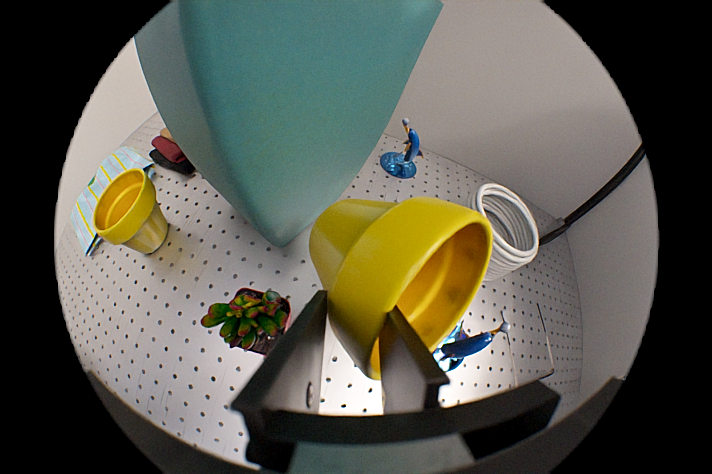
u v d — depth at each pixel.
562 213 0.433
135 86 0.255
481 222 0.089
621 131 0.170
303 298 0.247
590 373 0.218
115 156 0.234
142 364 0.154
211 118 0.063
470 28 0.206
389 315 0.064
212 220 0.269
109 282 0.182
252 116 0.074
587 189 0.337
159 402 0.139
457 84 0.302
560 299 0.325
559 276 0.355
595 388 0.181
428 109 0.364
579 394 0.217
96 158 0.232
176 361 0.174
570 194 0.376
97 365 0.114
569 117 0.243
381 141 0.425
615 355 0.170
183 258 0.234
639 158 0.158
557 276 0.354
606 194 0.295
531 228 0.278
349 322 0.079
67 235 0.165
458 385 0.224
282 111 0.086
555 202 0.418
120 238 0.153
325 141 0.138
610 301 0.240
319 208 0.260
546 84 0.222
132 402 0.119
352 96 0.122
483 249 0.115
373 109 0.159
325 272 0.114
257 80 0.063
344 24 0.068
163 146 0.284
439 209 0.083
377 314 0.069
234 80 0.055
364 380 0.214
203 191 0.289
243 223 0.278
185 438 0.127
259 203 0.125
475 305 0.284
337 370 0.215
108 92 0.176
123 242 0.160
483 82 0.279
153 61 0.057
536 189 0.416
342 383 0.208
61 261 0.138
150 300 0.196
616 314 0.211
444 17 0.205
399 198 0.353
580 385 0.228
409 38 0.111
